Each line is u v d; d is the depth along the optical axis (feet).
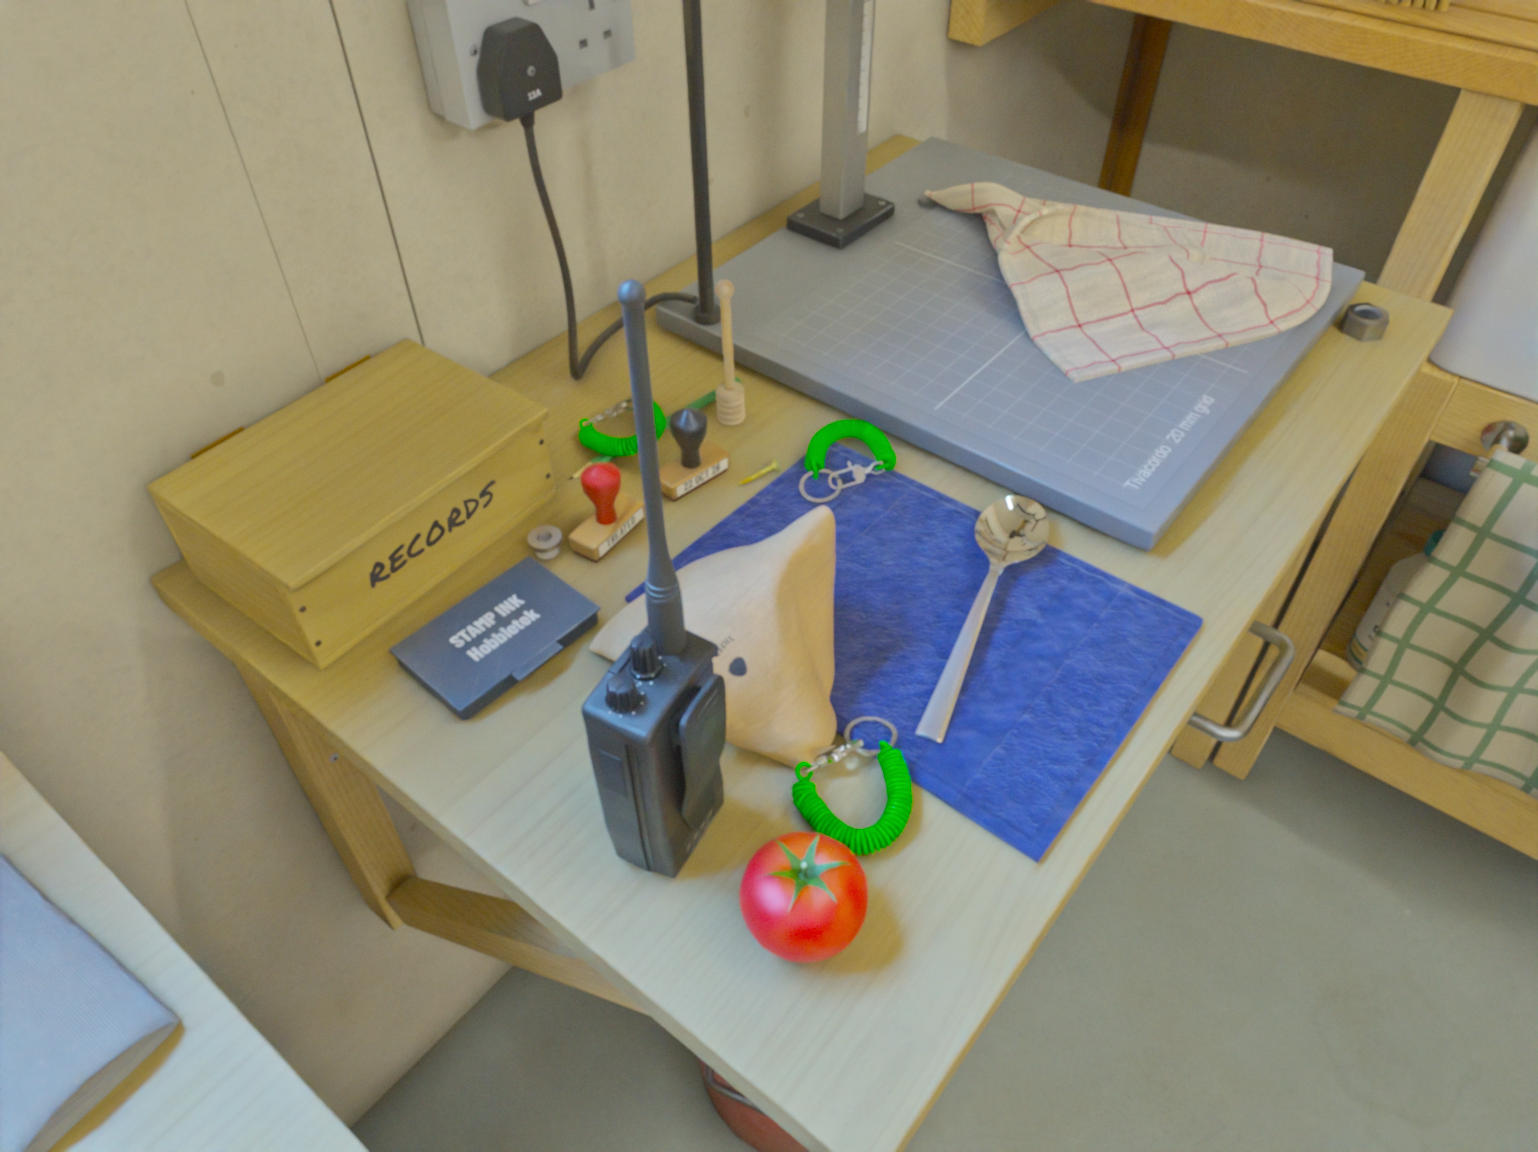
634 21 2.582
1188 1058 3.980
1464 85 2.793
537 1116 3.841
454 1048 4.007
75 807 2.334
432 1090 3.903
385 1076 3.842
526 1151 3.761
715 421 2.579
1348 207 4.852
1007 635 2.086
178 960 1.337
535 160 2.304
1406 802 4.745
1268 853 4.570
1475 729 3.624
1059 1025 4.065
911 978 1.624
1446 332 3.283
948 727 1.932
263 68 1.951
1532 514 3.124
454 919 2.669
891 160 3.559
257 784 2.724
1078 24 4.438
